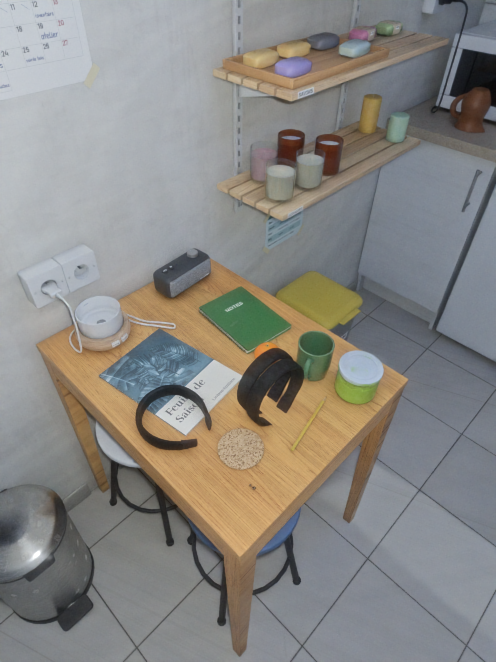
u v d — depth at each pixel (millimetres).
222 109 1222
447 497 1657
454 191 1840
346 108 1622
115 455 1257
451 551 1524
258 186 1301
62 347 1145
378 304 2417
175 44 1034
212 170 1305
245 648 1305
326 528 1572
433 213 1948
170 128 1133
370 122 1558
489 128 1787
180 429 971
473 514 1614
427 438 1832
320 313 1699
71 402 1283
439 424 1881
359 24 1451
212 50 1111
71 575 1301
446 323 2152
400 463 1752
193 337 1176
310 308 1718
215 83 1164
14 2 785
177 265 1274
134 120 1053
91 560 1462
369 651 1324
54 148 954
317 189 1291
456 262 1984
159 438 927
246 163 1391
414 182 1939
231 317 1214
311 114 1499
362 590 1436
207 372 1085
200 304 1269
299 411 1014
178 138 1165
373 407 1024
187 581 1448
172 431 973
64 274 1071
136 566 1478
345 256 2215
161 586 1437
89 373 1086
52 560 1151
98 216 1110
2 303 1042
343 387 1013
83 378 1075
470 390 2010
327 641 1339
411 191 1969
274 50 1104
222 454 931
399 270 2213
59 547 1200
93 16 884
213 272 1374
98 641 1333
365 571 1476
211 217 1398
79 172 1019
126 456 1255
